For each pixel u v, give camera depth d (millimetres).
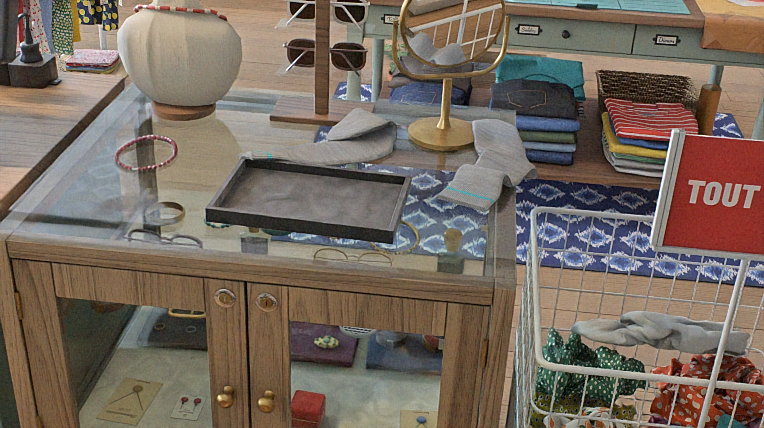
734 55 2876
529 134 3139
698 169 1121
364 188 1405
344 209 1347
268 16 5113
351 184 1415
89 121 1634
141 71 1588
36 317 1329
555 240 3143
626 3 2882
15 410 1500
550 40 2921
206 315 1292
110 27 3855
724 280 2968
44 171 1478
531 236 1596
